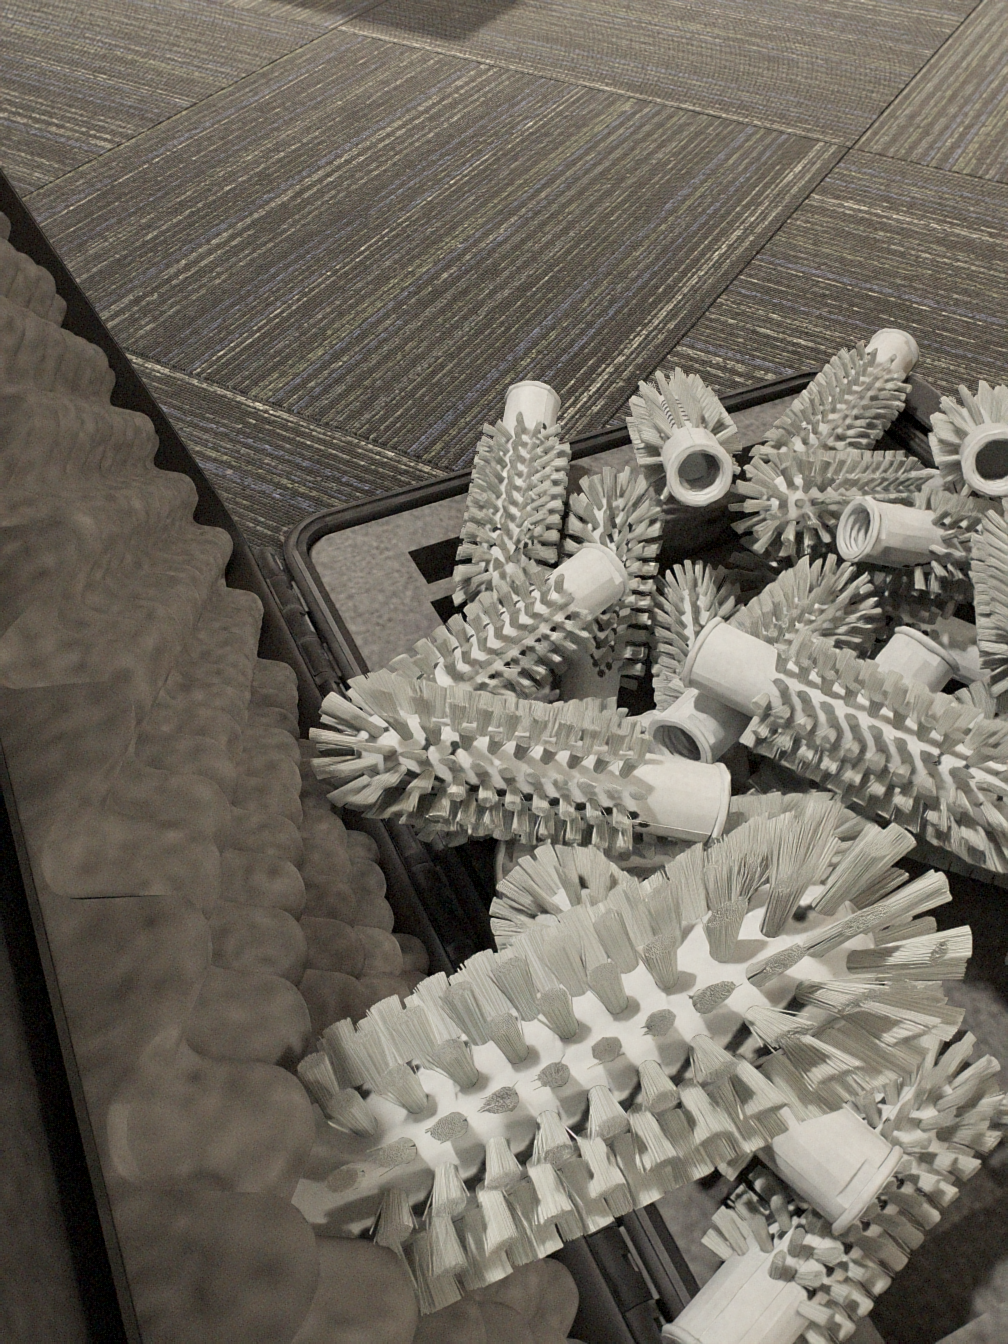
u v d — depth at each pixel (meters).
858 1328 0.367
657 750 0.469
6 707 0.214
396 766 0.386
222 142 1.122
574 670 0.549
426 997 0.203
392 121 1.153
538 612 0.507
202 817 0.229
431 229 1.006
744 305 0.922
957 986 0.478
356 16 1.345
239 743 0.293
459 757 0.388
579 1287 0.355
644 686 0.588
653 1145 0.183
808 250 0.981
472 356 0.874
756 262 0.967
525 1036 0.194
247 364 0.868
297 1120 0.171
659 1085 0.180
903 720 0.404
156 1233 0.152
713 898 0.196
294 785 0.352
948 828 0.406
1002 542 0.491
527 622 0.504
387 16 1.345
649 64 1.249
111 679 0.227
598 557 0.523
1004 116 1.159
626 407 0.831
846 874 0.191
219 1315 0.145
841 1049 0.194
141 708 0.232
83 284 0.945
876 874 0.201
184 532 0.506
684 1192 0.395
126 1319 0.147
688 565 0.581
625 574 0.525
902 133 1.133
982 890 0.508
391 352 0.878
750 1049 0.192
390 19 1.338
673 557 0.647
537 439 0.581
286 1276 0.145
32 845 0.194
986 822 0.400
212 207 1.033
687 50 1.275
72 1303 0.154
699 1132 0.183
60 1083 0.183
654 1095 0.178
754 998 0.190
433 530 0.623
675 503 0.637
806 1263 0.344
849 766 0.421
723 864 0.195
